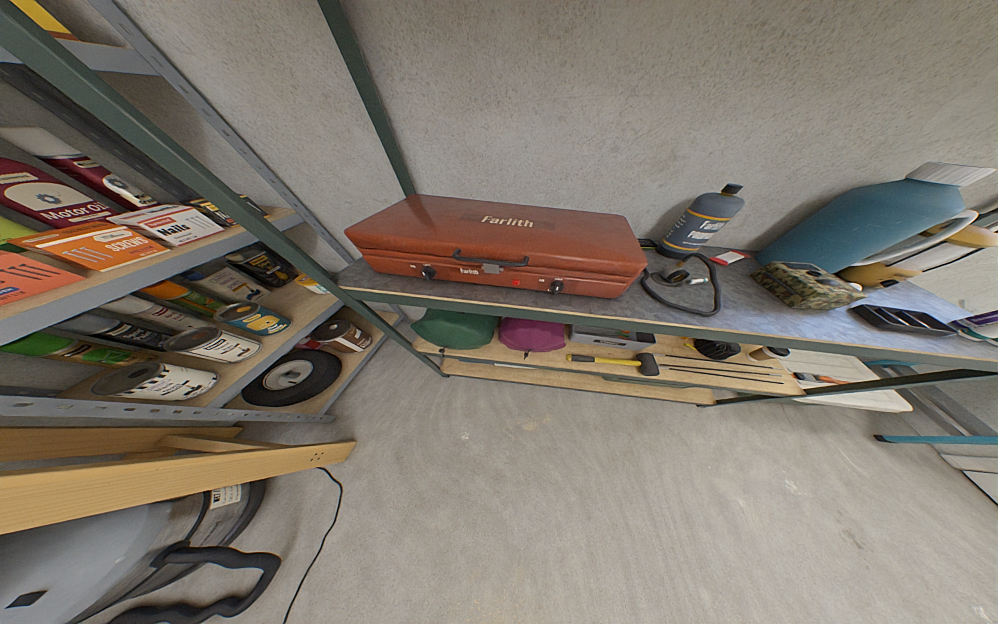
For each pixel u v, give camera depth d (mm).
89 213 476
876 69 327
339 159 533
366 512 731
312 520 709
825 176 455
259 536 676
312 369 901
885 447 1007
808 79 342
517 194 563
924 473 938
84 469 313
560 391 1095
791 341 393
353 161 533
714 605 640
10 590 367
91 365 571
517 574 657
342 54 350
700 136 419
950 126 371
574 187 531
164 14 355
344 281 399
